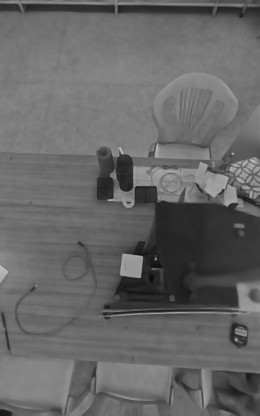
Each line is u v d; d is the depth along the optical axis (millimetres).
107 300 967
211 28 2596
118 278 995
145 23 2645
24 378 1168
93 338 921
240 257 424
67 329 934
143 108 2242
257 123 1289
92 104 2271
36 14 2735
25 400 1140
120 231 1064
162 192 1123
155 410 1453
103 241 1050
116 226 1072
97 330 930
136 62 2446
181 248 430
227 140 2102
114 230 1066
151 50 2500
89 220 1084
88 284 989
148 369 1168
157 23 2641
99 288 983
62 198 1124
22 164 1192
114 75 2391
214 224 445
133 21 2660
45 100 2300
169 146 1604
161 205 458
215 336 915
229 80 2338
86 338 921
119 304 961
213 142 2098
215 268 418
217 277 270
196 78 1239
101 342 916
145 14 2696
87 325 937
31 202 1121
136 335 921
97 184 1115
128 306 957
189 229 442
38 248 1045
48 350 910
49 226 1079
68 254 1034
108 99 2288
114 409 1459
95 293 977
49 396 1140
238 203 1097
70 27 2648
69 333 929
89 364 1543
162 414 1017
